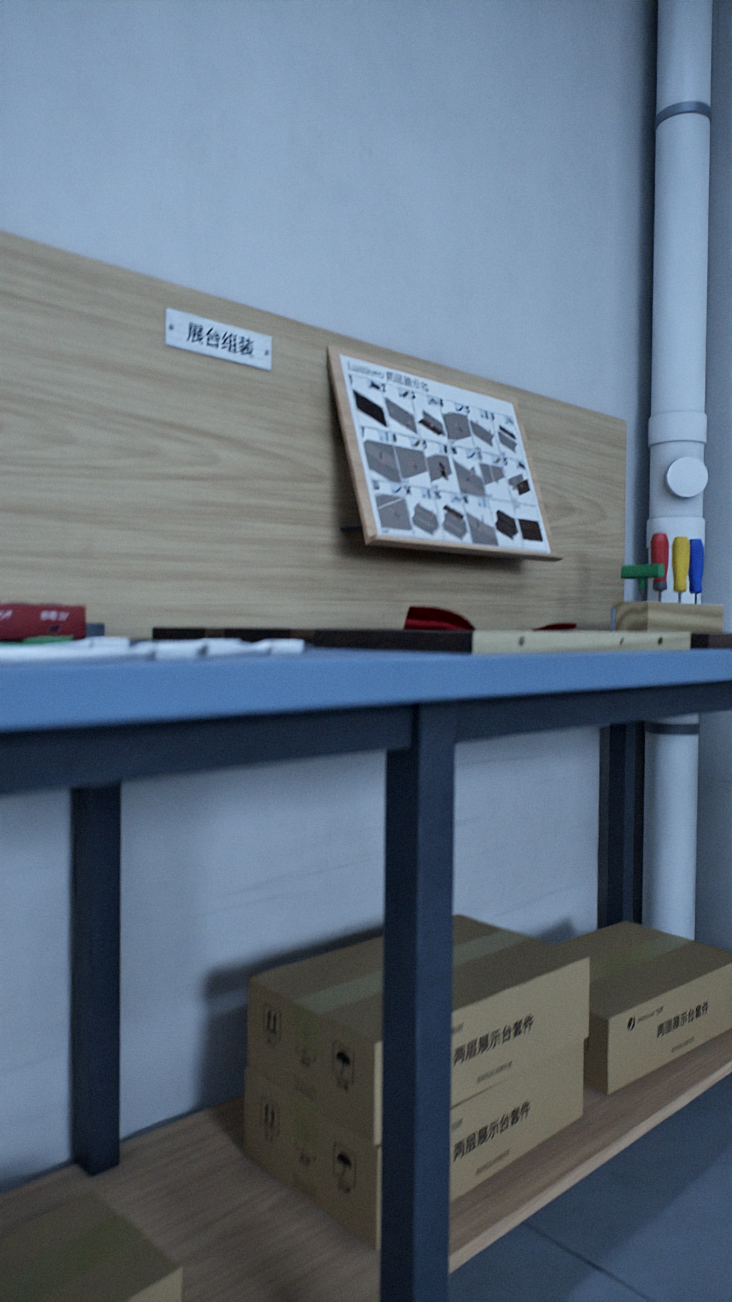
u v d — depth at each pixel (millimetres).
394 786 684
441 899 682
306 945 1381
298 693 533
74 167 1101
